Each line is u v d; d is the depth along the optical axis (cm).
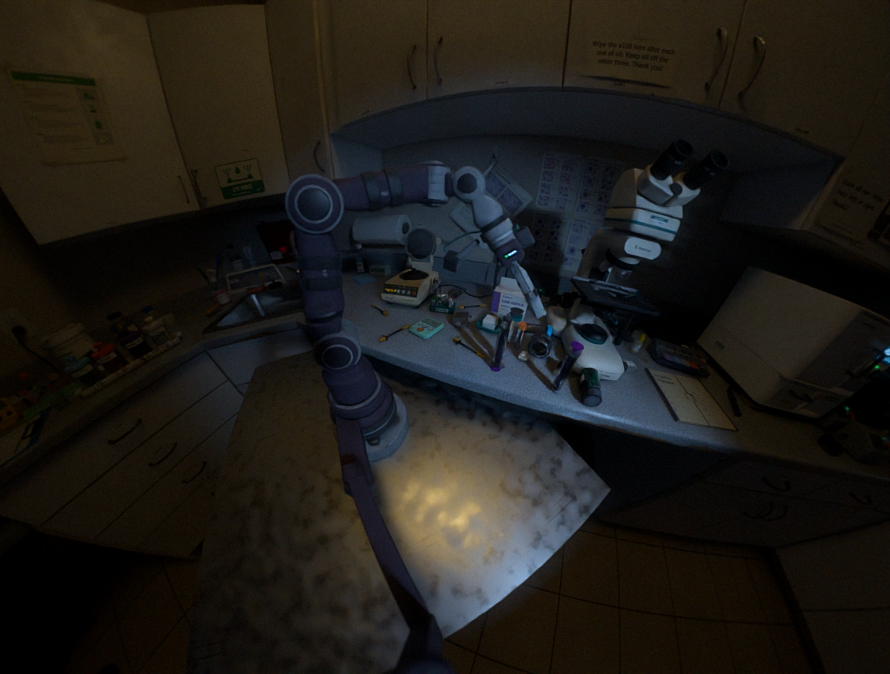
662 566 50.5
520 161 59.4
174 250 59.0
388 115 43.0
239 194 57.3
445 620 16.4
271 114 47.0
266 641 11.1
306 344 69.7
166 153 34.7
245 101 40.3
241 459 31.5
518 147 56.8
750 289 32.1
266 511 24.9
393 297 66.5
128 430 29.9
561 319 56.8
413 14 23.8
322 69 37.1
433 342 52.2
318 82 38.6
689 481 36.4
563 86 26.0
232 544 19.3
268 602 14.8
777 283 24.7
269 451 34.3
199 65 26.3
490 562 22.6
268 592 15.8
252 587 15.6
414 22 25.0
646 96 21.3
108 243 34.8
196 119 35.4
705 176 16.0
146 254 48.7
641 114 26.8
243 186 56.5
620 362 38.8
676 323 62.4
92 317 34.2
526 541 24.7
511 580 20.3
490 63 27.5
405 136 59.9
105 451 23.7
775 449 19.5
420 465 36.0
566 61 22.9
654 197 22.8
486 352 49.2
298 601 15.9
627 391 37.7
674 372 42.1
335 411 30.4
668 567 49.4
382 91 37.1
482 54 26.7
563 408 35.9
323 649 12.1
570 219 63.9
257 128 47.6
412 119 46.6
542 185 61.2
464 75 30.5
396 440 36.8
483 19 22.0
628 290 41.9
